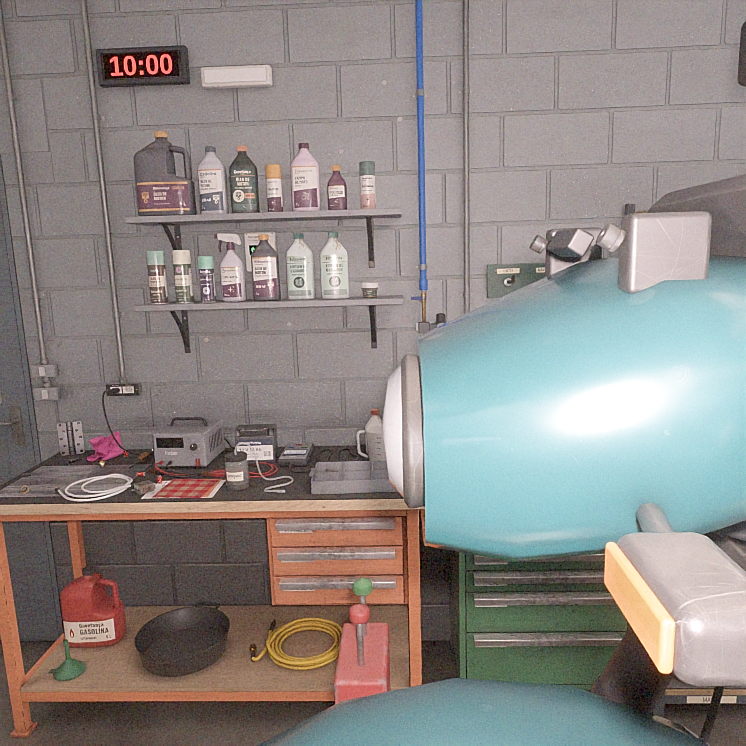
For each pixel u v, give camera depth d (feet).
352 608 3.136
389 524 6.731
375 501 6.647
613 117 7.714
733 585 0.716
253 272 7.717
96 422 8.664
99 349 8.485
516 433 1.117
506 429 1.126
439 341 1.420
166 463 7.756
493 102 7.725
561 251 1.477
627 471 1.059
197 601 9.108
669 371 1.023
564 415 1.083
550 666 7.272
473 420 1.157
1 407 8.674
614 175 7.832
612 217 7.929
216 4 7.634
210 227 8.123
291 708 7.797
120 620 8.223
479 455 1.152
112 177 8.052
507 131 7.781
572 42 7.571
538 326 1.219
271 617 8.678
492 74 7.668
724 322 1.044
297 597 7.049
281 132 7.878
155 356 8.464
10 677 7.344
